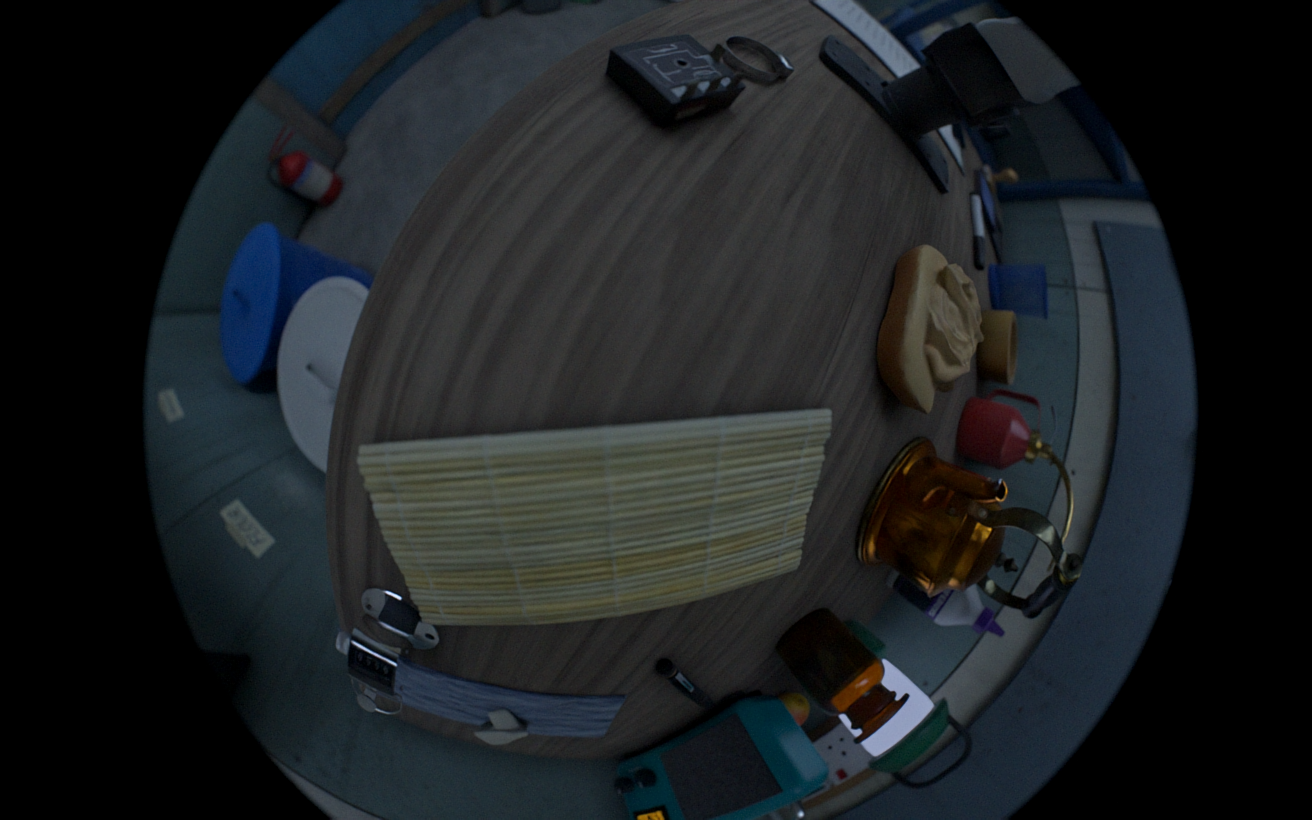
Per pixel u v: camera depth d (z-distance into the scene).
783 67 0.092
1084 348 0.120
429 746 0.114
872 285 0.155
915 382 0.146
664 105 0.085
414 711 0.123
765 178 0.120
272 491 0.185
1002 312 0.199
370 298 0.079
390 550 0.103
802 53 0.098
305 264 0.269
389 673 0.064
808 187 0.127
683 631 0.173
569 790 0.154
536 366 0.112
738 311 0.132
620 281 0.114
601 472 0.122
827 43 0.088
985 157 0.205
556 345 0.112
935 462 0.150
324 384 0.273
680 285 0.122
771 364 0.144
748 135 0.111
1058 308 0.165
